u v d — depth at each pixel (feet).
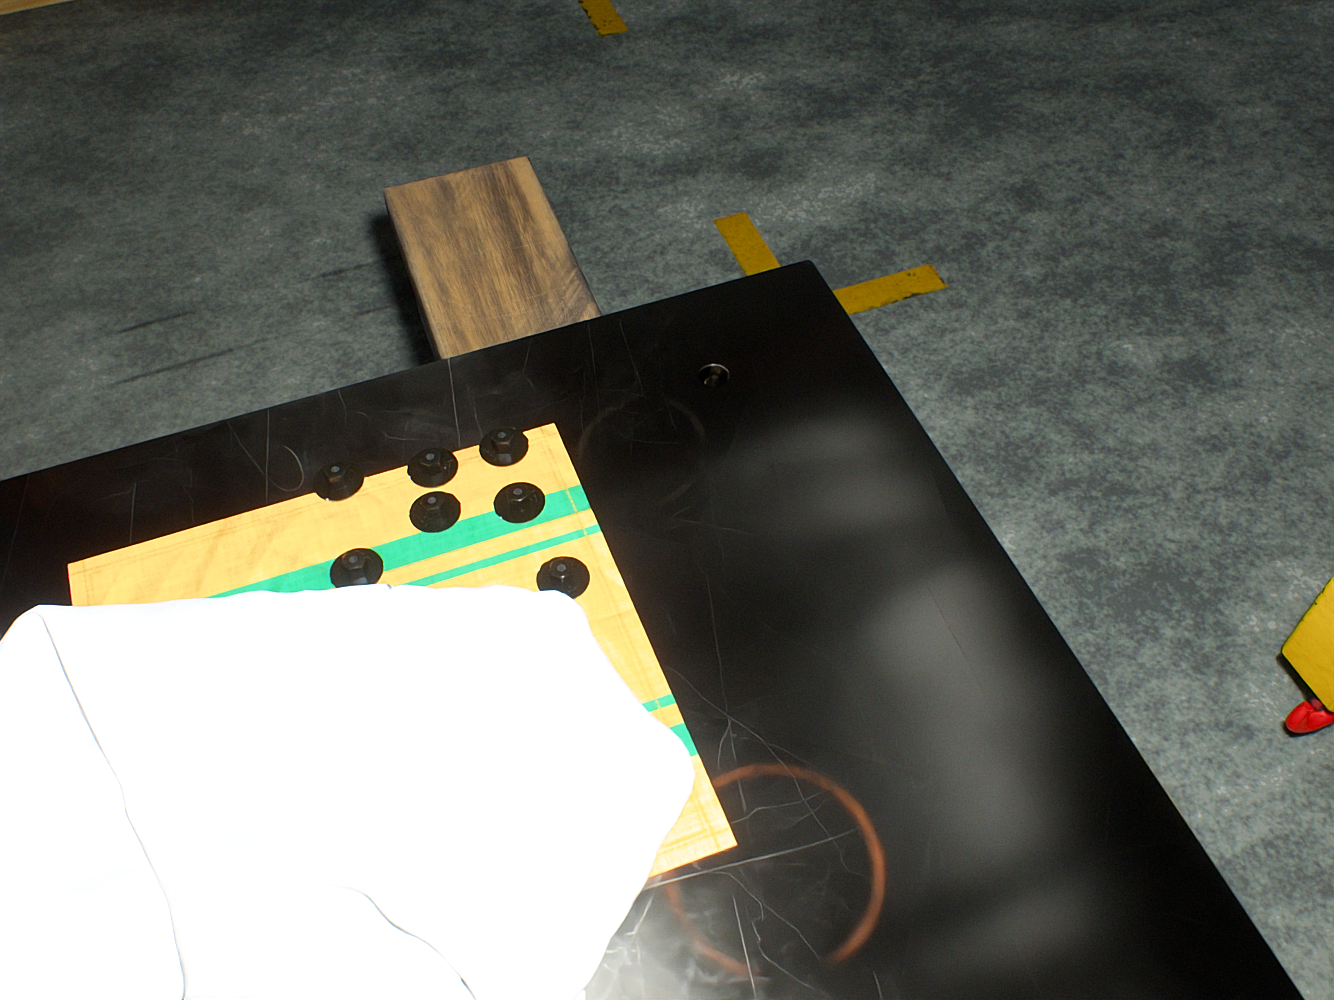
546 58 6.341
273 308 5.282
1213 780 3.957
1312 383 4.960
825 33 6.445
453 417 2.094
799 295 2.259
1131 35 6.403
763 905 1.594
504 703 1.739
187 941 1.439
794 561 1.911
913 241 5.486
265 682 1.710
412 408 2.107
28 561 1.928
